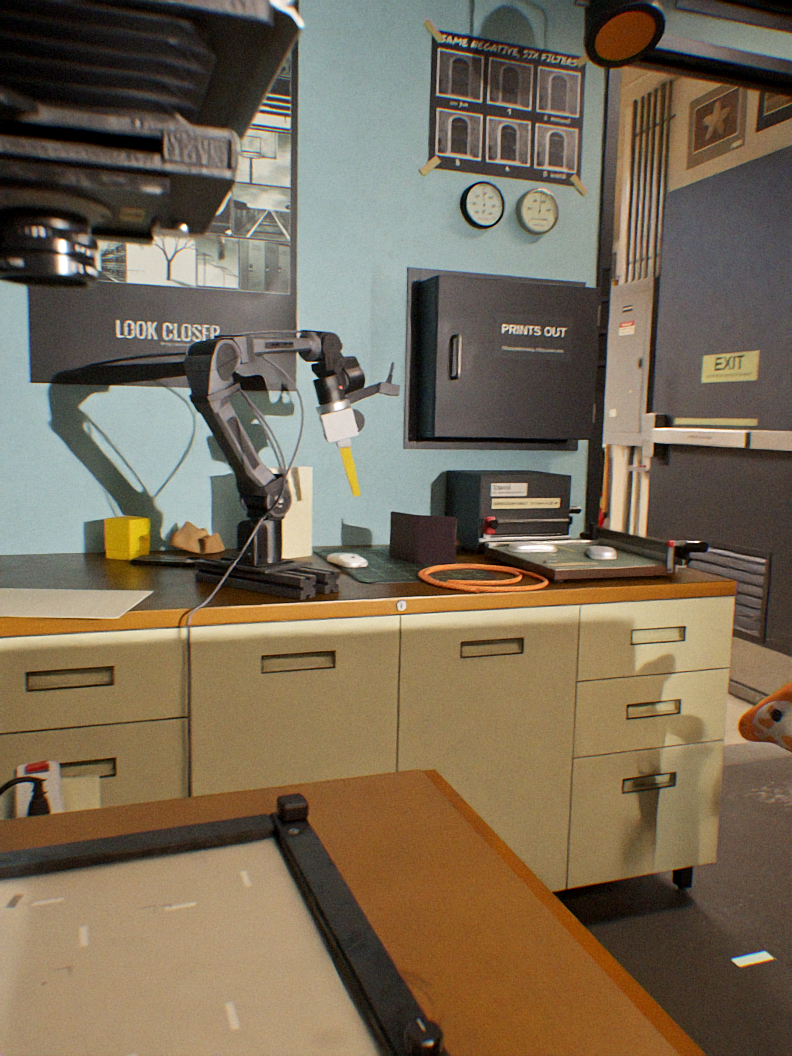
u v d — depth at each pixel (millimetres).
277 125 2051
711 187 3516
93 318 1970
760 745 2906
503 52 2215
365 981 434
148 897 520
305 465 2178
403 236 2190
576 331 2239
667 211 3787
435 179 2199
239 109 479
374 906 548
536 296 2189
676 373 3751
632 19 1779
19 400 1941
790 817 2384
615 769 1807
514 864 642
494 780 1712
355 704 1593
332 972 454
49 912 502
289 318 2115
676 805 1873
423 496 2296
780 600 3206
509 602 1672
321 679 1565
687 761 1868
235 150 372
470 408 2167
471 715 1677
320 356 1695
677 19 2372
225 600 1532
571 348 2240
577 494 2452
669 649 1815
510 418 2207
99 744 1447
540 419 2236
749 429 3340
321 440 2184
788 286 3138
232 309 2069
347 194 2129
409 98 2151
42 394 1955
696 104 3751
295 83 2054
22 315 1922
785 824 2342
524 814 1746
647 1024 446
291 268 2104
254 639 1514
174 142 363
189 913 504
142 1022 413
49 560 1900
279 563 1639
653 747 1833
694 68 2456
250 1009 424
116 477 2031
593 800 1798
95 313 1970
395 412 2241
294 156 2073
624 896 1966
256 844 587
